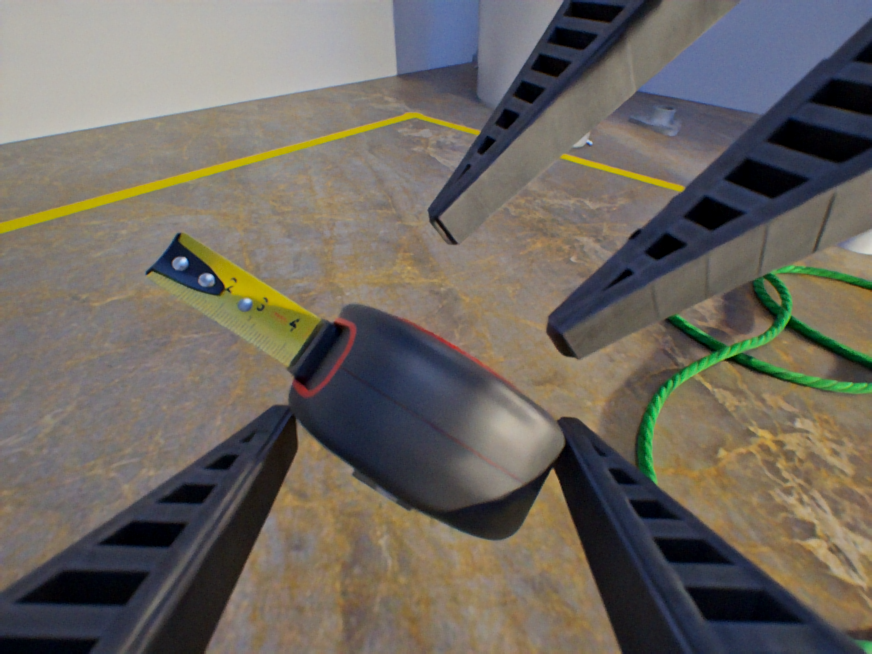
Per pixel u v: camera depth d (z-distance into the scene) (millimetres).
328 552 174
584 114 104
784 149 64
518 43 657
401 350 71
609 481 74
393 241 371
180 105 611
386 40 862
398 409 67
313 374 84
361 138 580
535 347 277
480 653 151
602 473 77
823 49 765
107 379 234
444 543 179
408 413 67
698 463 218
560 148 107
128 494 186
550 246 383
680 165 581
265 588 162
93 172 440
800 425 241
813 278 369
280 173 470
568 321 72
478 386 69
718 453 223
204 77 621
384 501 192
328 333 86
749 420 242
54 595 52
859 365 285
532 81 104
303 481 196
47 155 466
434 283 326
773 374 268
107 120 551
